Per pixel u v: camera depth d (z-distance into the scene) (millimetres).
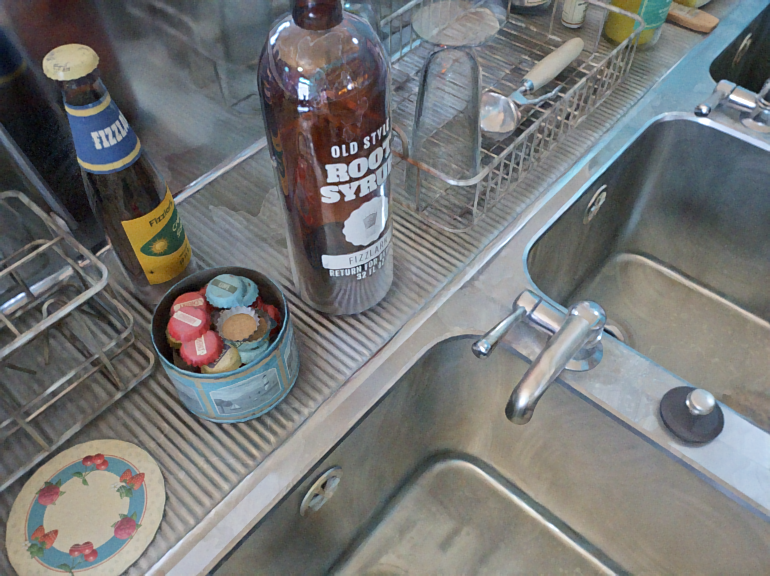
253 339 480
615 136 734
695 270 887
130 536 459
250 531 467
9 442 507
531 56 836
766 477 484
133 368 549
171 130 629
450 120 732
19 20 472
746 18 888
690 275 897
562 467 618
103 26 522
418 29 853
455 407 661
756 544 492
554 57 754
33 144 529
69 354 558
